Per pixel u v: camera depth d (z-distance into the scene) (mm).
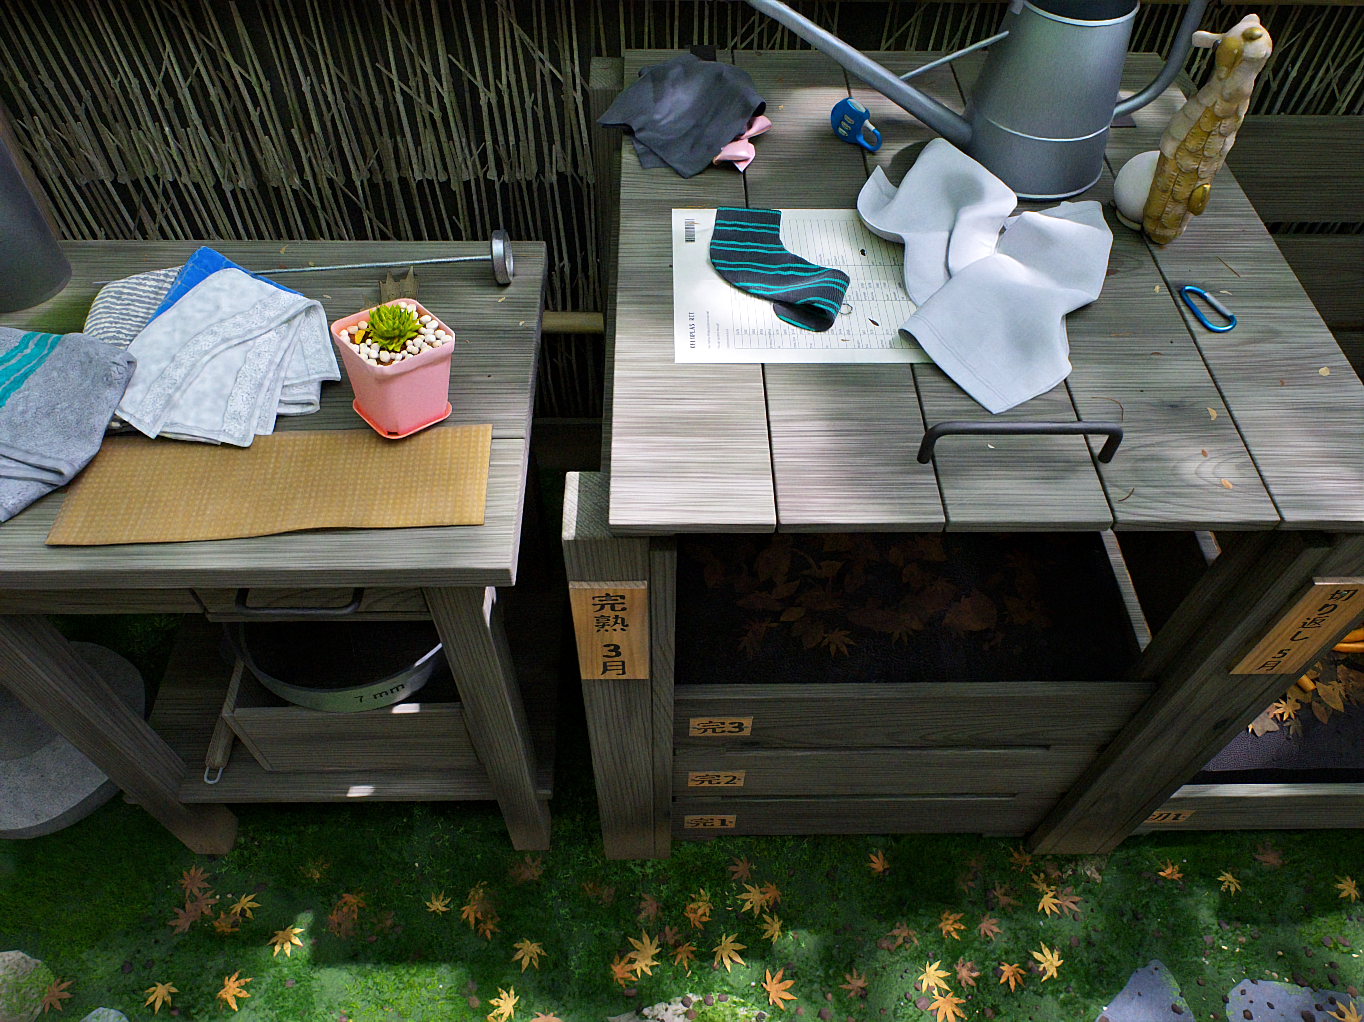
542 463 1815
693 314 844
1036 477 739
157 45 1251
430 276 993
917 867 1380
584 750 1489
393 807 1430
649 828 1289
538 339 963
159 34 1240
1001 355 802
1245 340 836
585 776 1460
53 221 1320
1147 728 1069
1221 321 850
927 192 911
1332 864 1401
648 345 820
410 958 1301
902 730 1124
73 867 1367
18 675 962
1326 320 1494
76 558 775
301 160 1384
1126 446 759
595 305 1603
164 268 994
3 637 907
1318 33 1265
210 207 1428
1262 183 1300
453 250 1019
